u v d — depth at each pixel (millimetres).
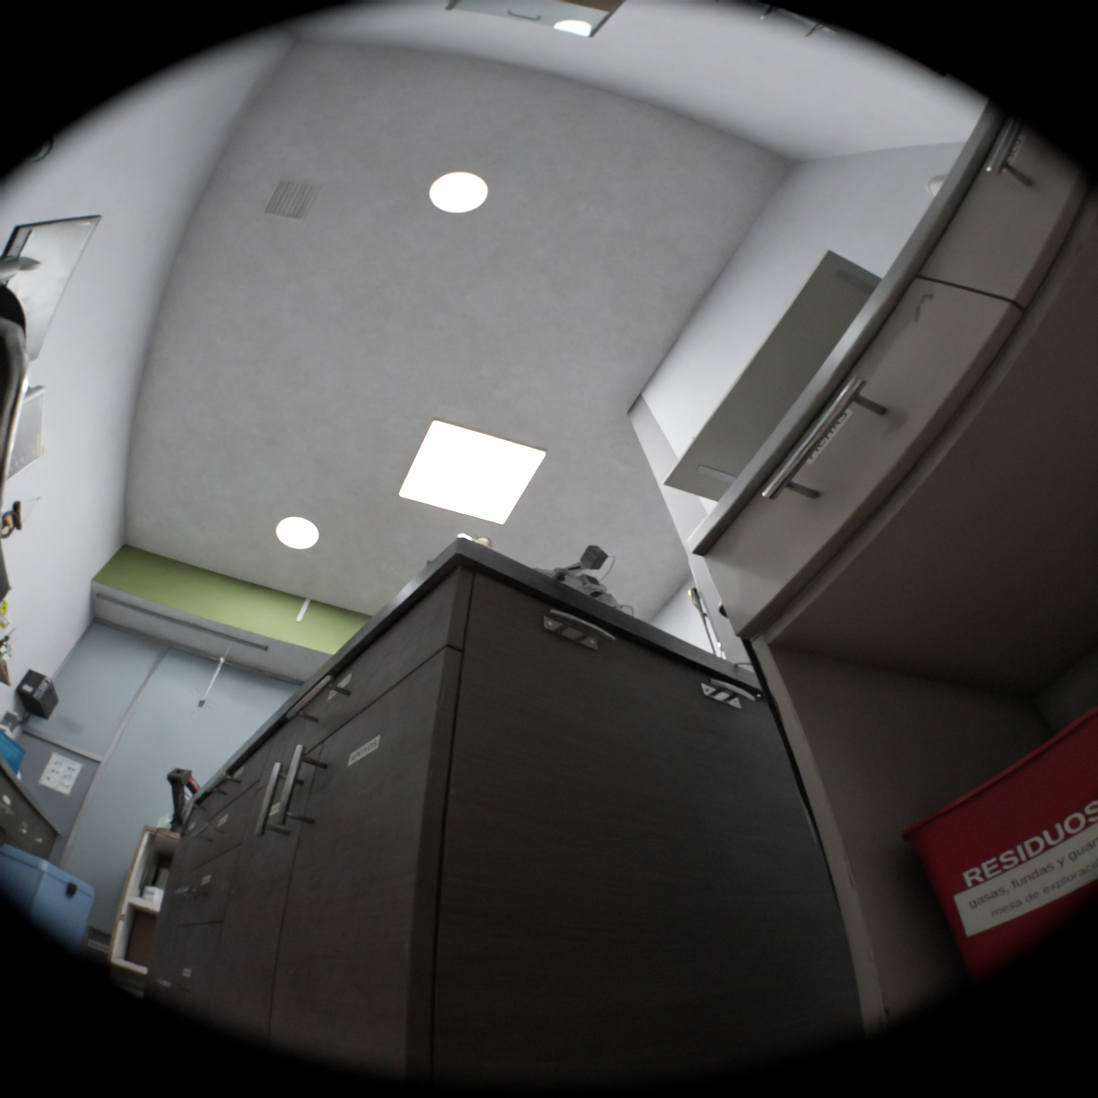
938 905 293
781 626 531
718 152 2212
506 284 2707
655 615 4116
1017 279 333
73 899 1340
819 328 1319
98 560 3294
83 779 2454
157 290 2490
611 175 2323
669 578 3927
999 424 390
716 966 435
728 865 588
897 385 461
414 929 343
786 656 532
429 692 600
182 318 2692
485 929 372
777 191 2313
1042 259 310
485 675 641
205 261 2491
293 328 2799
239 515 3545
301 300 2700
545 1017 308
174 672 3445
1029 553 478
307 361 2927
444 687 592
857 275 1218
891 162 1420
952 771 452
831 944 535
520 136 2171
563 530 3667
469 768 520
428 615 756
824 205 1828
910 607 517
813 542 506
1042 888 199
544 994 332
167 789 2696
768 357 1376
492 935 370
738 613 571
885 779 415
